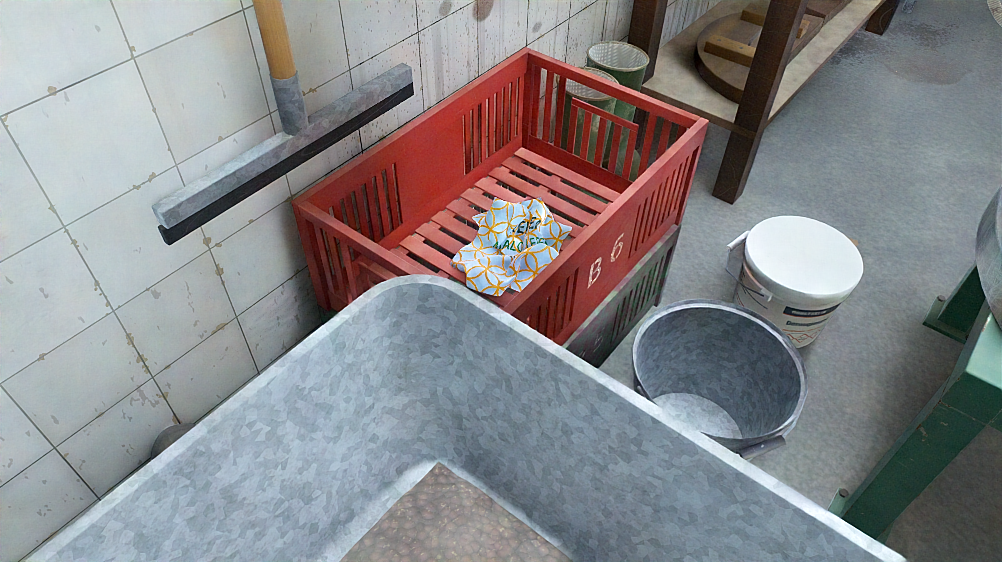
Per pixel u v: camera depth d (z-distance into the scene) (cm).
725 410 139.2
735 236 174.3
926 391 143.8
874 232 175.9
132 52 80.9
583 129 142.0
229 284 110.3
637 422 73.0
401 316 84.7
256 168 94.5
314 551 84.5
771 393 126.1
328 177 112.0
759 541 69.0
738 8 207.4
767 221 148.9
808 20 194.6
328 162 115.0
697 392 141.2
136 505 65.9
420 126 122.8
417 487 84.5
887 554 62.3
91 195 85.2
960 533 123.7
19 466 95.3
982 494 128.7
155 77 84.6
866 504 114.6
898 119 209.4
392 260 99.8
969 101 216.5
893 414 140.0
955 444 96.8
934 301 158.9
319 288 120.9
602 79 132.7
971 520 125.3
